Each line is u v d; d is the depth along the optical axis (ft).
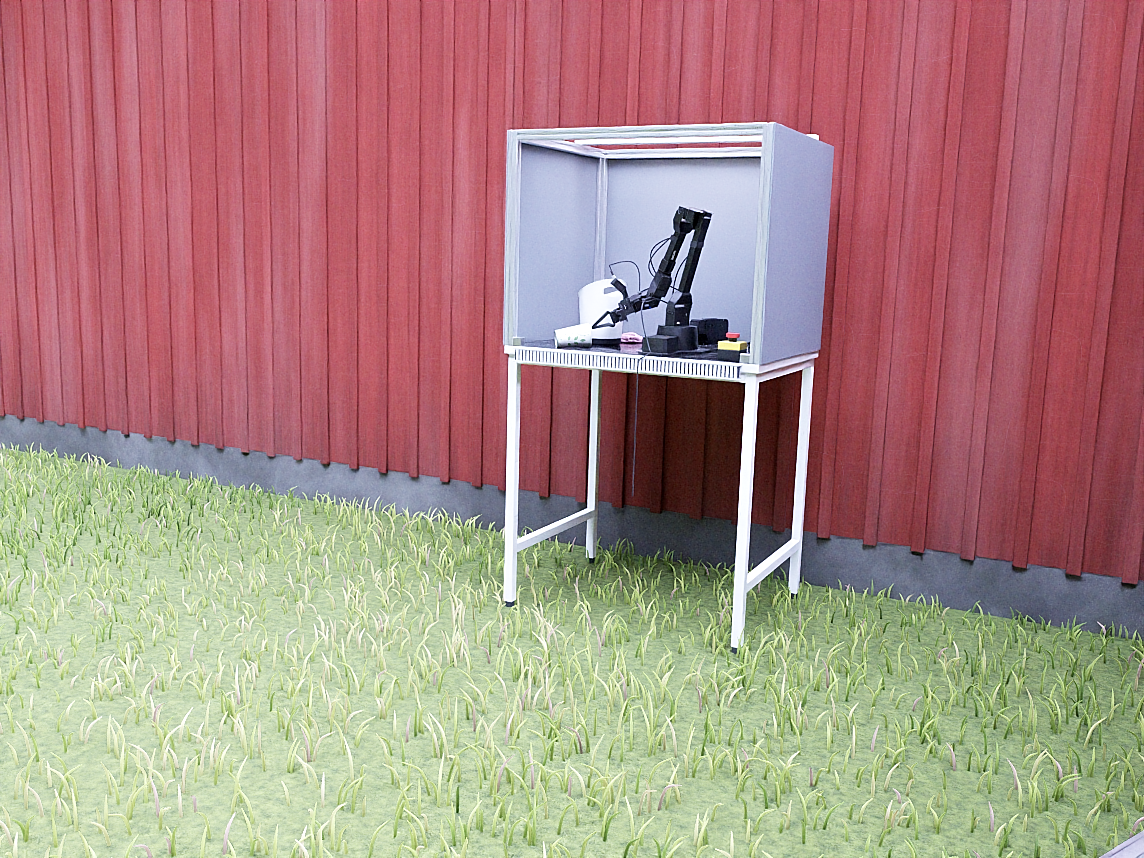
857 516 12.492
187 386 17.256
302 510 15.670
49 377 18.790
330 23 15.021
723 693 9.323
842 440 12.455
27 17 17.841
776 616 11.681
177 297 17.097
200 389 17.131
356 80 14.917
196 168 16.544
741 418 12.942
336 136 15.231
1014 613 11.831
